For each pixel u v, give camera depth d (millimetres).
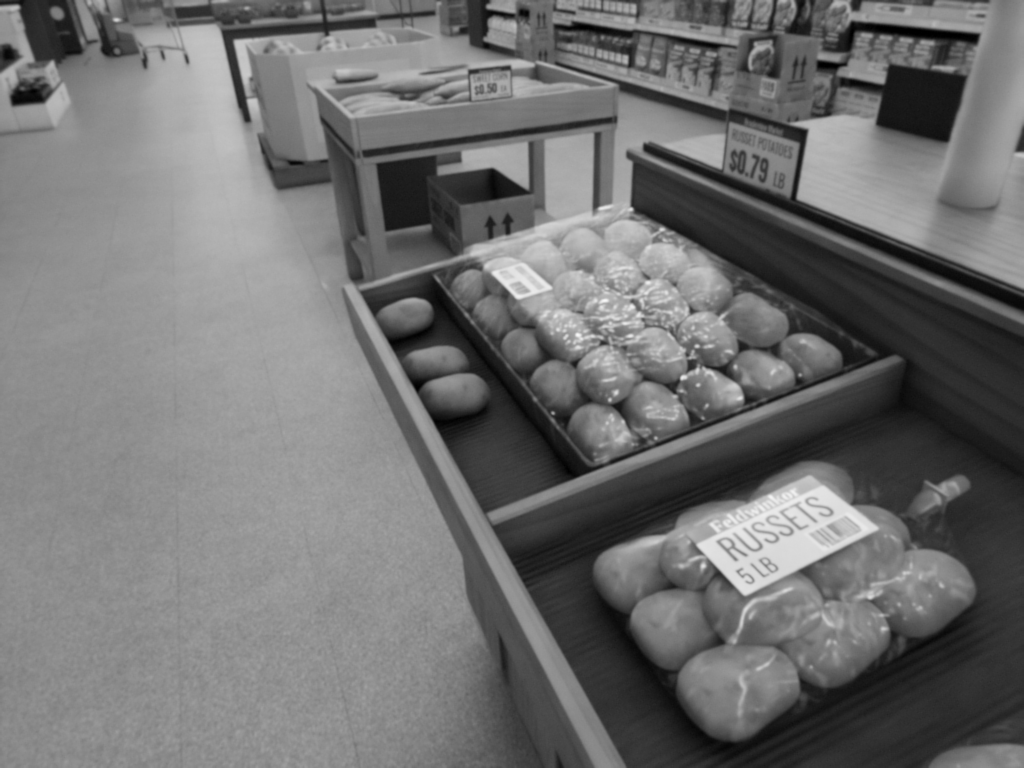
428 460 764
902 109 1232
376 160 2354
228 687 1463
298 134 4347
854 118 1340
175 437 2222
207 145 5502
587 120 2561
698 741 537
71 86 8258
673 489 752
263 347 2696
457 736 1353
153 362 2633
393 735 1360
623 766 472
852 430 794
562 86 2550
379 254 2520
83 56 10647
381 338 987
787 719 542
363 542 1800
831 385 776
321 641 1550
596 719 500
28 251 3682
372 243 2491
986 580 616
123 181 4734
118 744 1368
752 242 1004
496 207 2735
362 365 2551
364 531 1833
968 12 3620
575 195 4088
